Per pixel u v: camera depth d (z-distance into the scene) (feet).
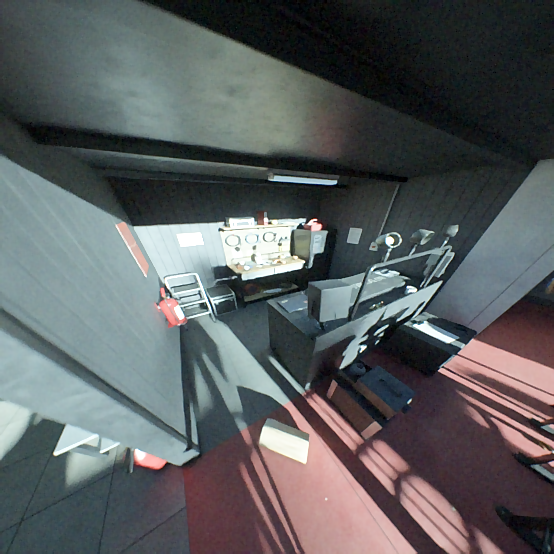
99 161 3.697
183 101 1.681
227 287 9.266
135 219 6.360
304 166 4.165
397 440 4.055
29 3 0.873
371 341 5.990
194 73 1.336
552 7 0.921
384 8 0.915
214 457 3.816
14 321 1.164
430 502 3.200
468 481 3.438
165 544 2.833
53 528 2.989
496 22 0.992
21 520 3.071
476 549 2.757
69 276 1.881
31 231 1.610
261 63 1.054
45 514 3.128
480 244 5.317
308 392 5.135
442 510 3.115
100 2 0.735
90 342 1.798
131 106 1.751
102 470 3.647
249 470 3.620
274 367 5.956
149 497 3.298
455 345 5.039
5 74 1.322
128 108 1.785
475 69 1.333
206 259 8.501
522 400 4.852
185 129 2.270
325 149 3.120
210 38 0.896
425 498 3.245
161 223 6.811
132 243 5.178
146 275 5.324
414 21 0.981
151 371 2.989
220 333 7.616
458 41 1.104
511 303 5.185
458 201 5.394
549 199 4.138
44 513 3.139
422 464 3.673
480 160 4.017
